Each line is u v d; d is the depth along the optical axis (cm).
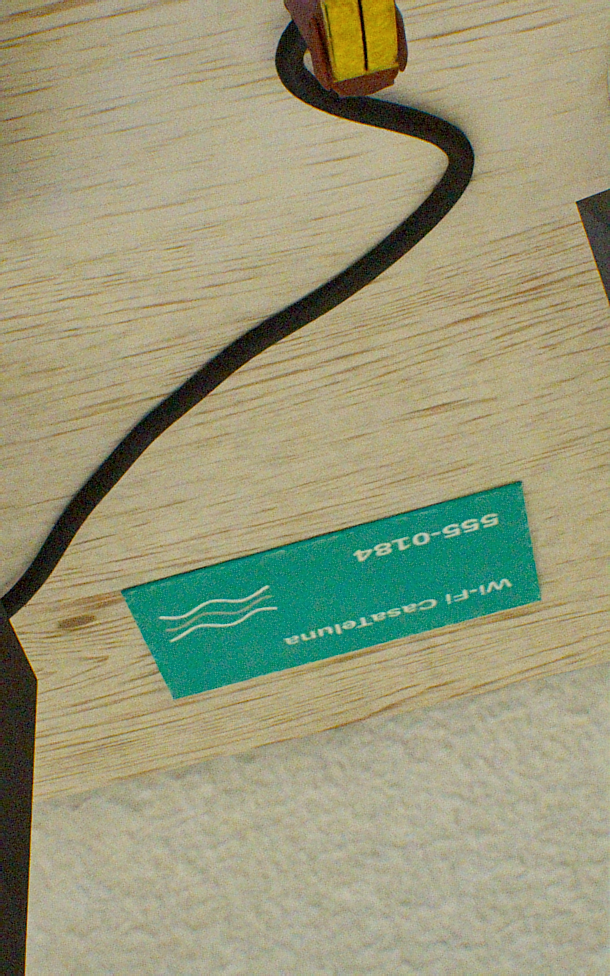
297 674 60.1
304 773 63.4
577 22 42.1
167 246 44.8
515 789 62.7
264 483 52.4
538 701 63.7
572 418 52.8
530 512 55.9
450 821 62.5
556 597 59.6
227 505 52.8
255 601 56.3
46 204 43.1
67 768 61.7
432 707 63.9
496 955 60.8
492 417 52.1
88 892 62.6
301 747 63.8
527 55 42.5
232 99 41.8
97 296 45.6
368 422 51.2
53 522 51.9
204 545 54.0
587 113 44.2
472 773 63.0
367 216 45.3
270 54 41.1
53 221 43.5
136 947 61.8
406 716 63.9
